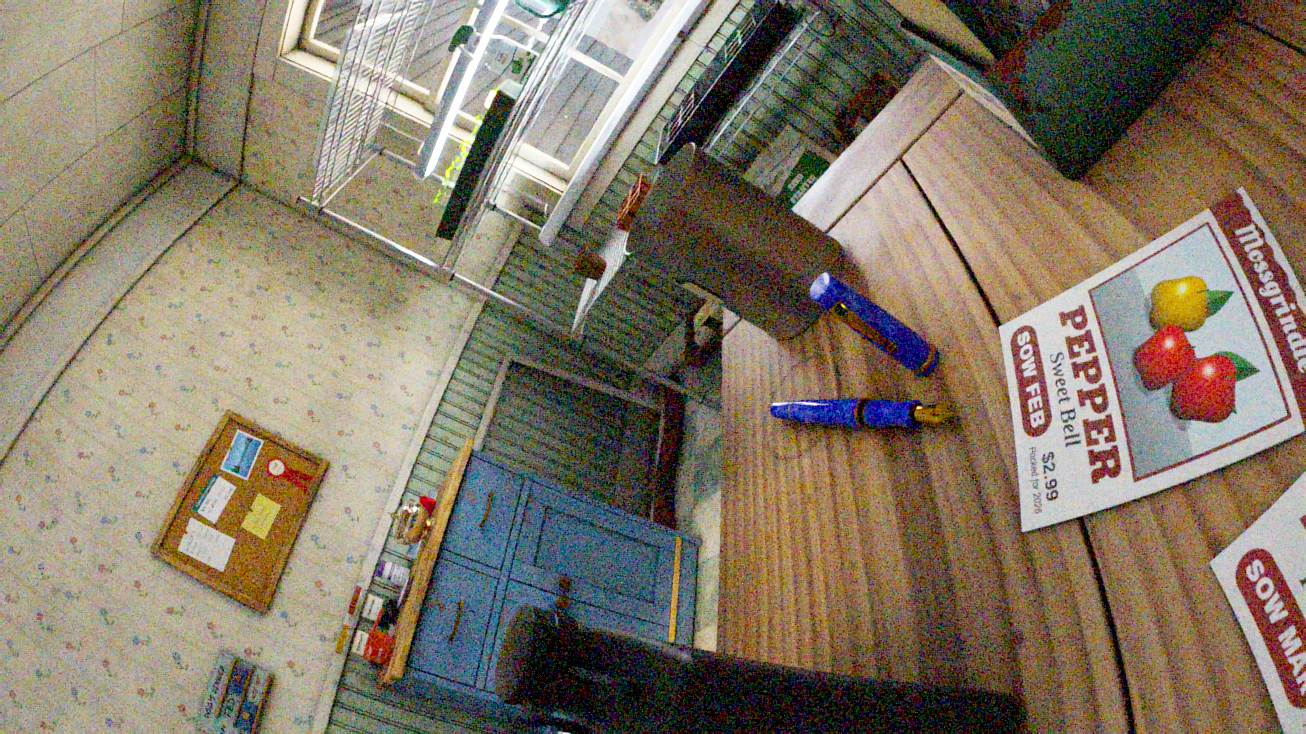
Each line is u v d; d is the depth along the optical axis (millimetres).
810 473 261
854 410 233
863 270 292
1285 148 83
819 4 975
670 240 287
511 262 2185
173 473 1242
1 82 595
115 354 1273
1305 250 76
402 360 1972
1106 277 148
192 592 1104
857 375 261
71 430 1059
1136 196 143
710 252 290
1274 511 71
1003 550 151
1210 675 71
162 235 1588
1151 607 96
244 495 1352
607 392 2334
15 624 664
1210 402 99
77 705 691
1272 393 80
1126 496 117
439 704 1336
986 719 106
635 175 1870
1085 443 136
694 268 299
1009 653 130
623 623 1392
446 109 1394
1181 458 104
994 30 206
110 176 1339
